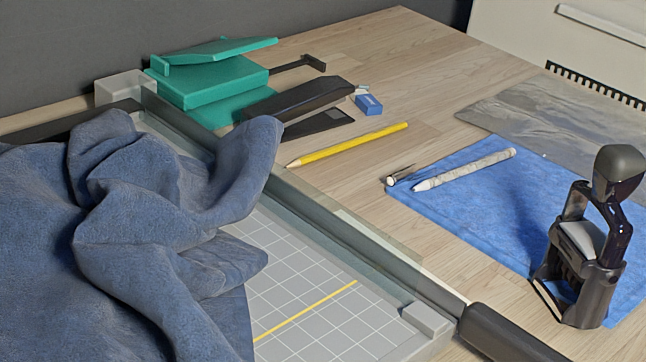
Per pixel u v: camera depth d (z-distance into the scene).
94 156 0.613
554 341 0.634
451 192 0.788
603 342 0.640
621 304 0.675
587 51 1.093
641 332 0.655
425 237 0.729
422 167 0.829
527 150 0.874
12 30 0.785
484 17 1.189
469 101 0.967
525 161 0.854
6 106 0.818
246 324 0.569
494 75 1.037
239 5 0.982
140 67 0.917
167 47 0.932
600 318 0.638
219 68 0.896
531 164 0.850
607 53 1.074
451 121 0.920
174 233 0.582
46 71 0.832
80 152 0.627
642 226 0.776
